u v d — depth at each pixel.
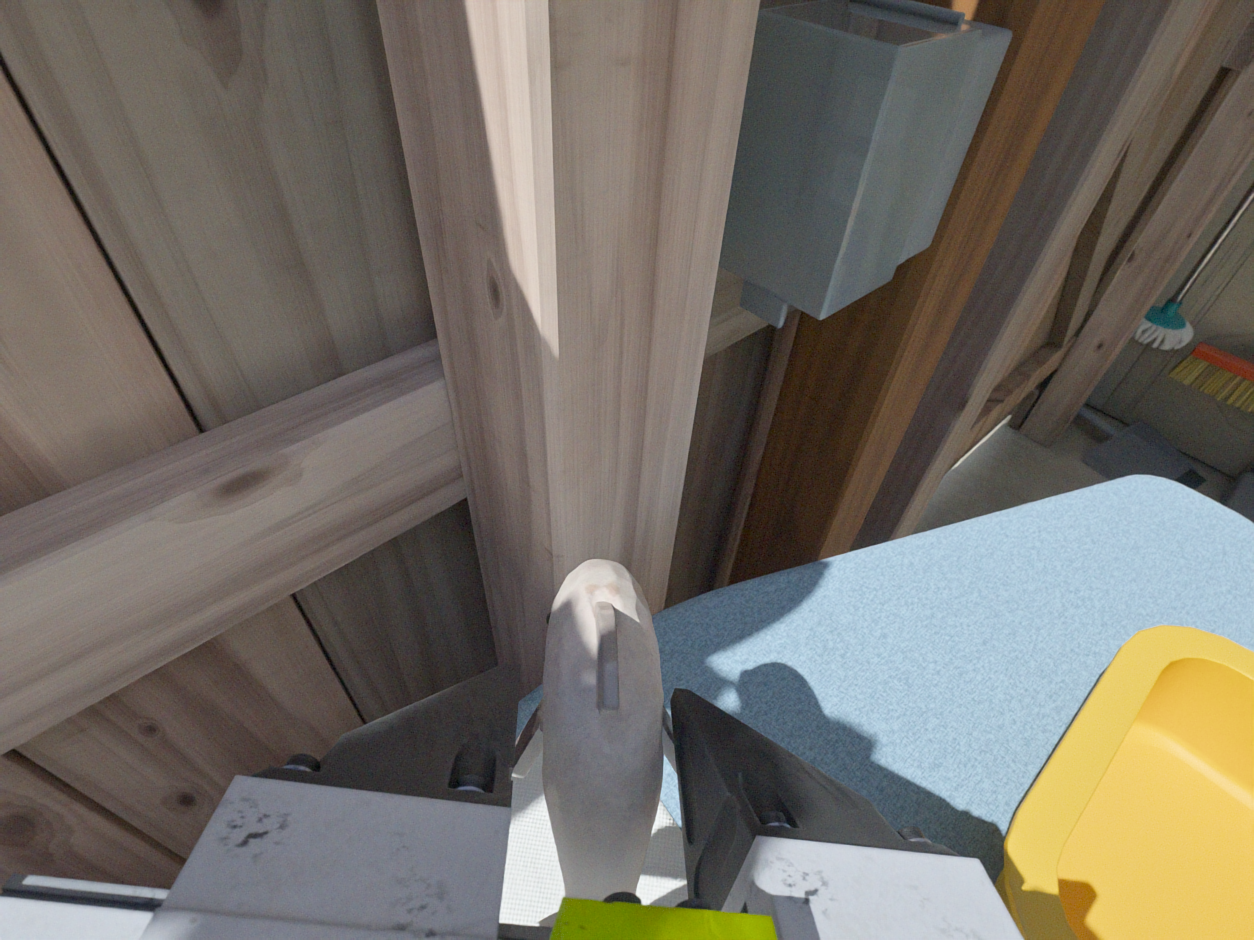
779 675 0.328
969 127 0.359
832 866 0.108
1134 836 0.276
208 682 0.370
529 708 0.310
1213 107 1.372
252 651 0.380
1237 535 0.407
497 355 0.253
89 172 0.212
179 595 0.280
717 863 0.126
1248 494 1.579
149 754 0.370
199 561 0.278
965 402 0.725
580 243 0.204
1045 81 0.372
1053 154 0.557
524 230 0.199
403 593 0.445
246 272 0.262
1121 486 0.433
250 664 0.385
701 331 0.279
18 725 0.262
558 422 0.248
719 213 0.242
